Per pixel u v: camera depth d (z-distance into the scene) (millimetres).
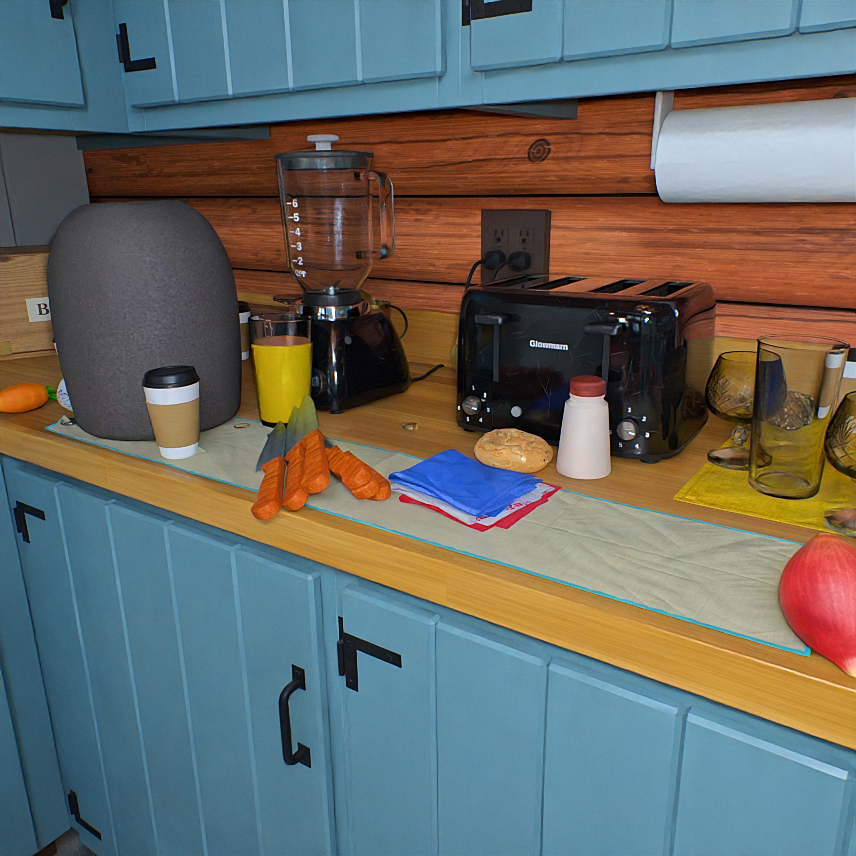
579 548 684
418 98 939
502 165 1229
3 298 1443
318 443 822
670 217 1114
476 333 952
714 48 740
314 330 1094
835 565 507
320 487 754
